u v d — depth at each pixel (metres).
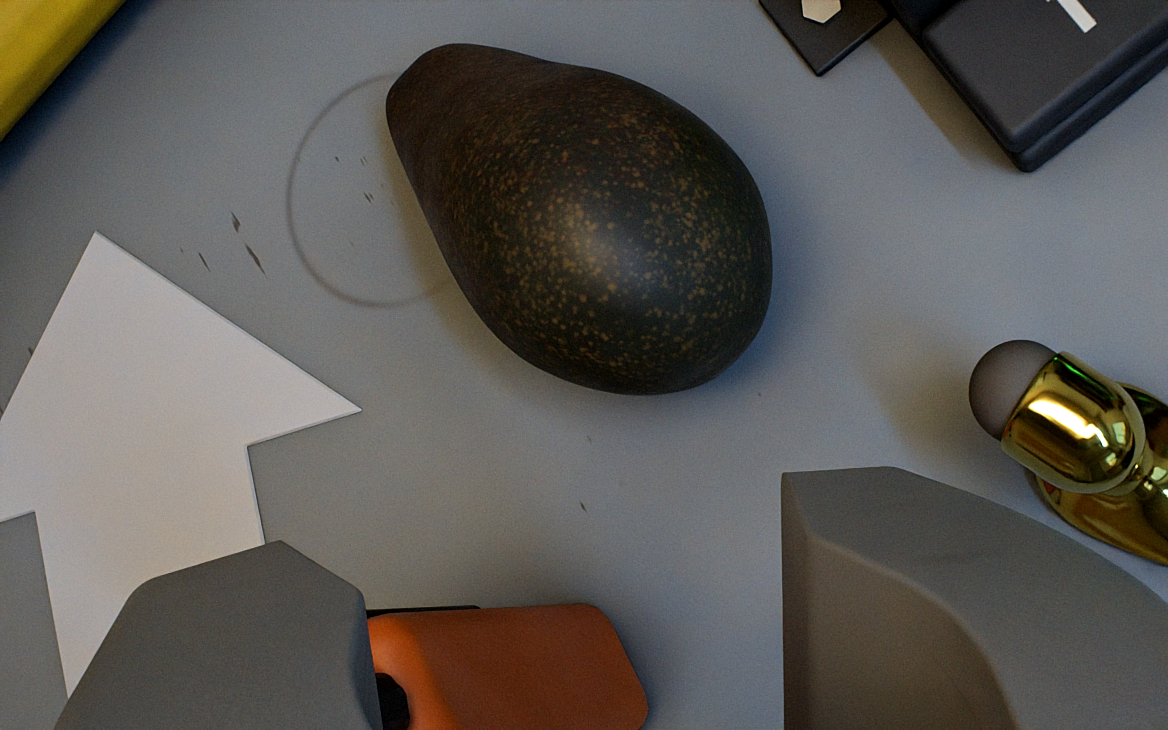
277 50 0.429
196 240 0.431
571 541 0.387
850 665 0.145
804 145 0.378
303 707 0.120
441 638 0.290
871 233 0.371
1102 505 0.339
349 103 0.419
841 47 0.374
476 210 0.332
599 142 0.324
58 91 0.452
